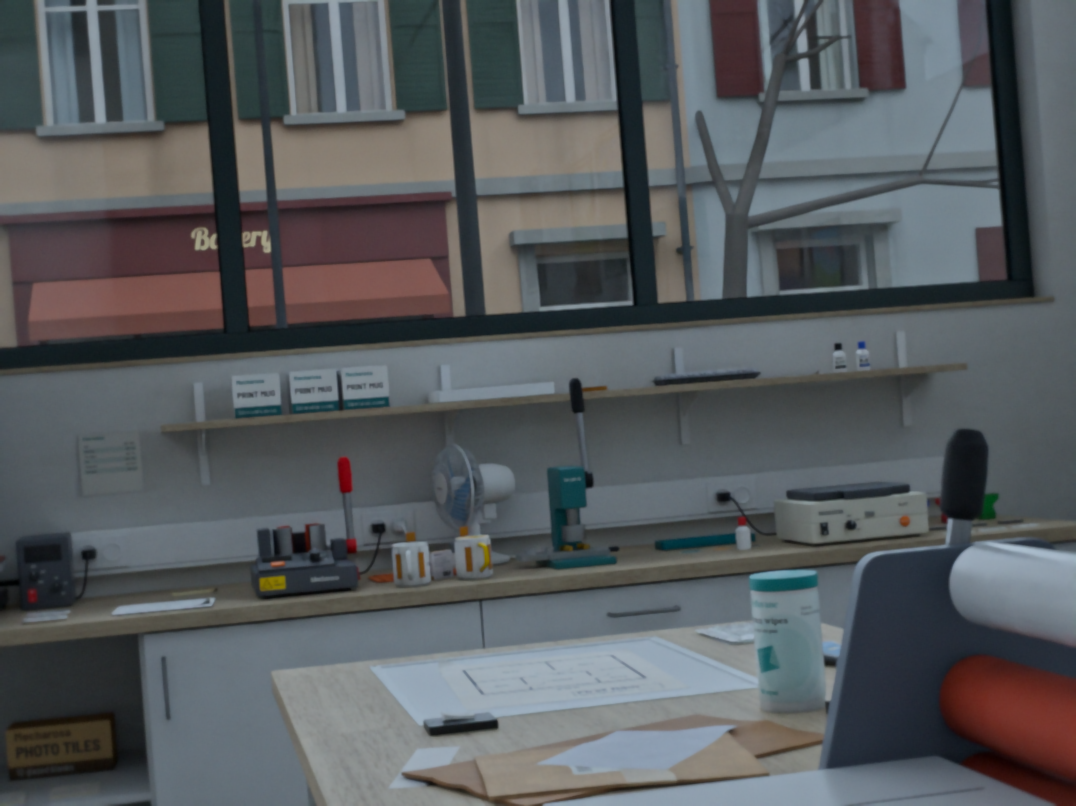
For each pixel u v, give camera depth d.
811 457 4.864
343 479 4.303
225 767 3.931
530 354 4.717
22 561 4.230
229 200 4.679
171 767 3.908
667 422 4.786
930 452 4.931
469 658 2.807
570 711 2.242
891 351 4.915
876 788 1.225
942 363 4.943
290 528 4.198
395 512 4.585
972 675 1.272
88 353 4.602
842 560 4.198
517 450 4.705
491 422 4.693
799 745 1.897
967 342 4.959
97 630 3.863
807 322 4.869
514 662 2.720
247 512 4.564
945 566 1.322
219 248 4.691
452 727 2.148
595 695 2.351
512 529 4.650
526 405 4.712
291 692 2.590
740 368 4.829
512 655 2.802
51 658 4.449
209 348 4.662
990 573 1.220
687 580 4.145
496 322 4.812
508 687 2.476
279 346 4.698
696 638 2.827
